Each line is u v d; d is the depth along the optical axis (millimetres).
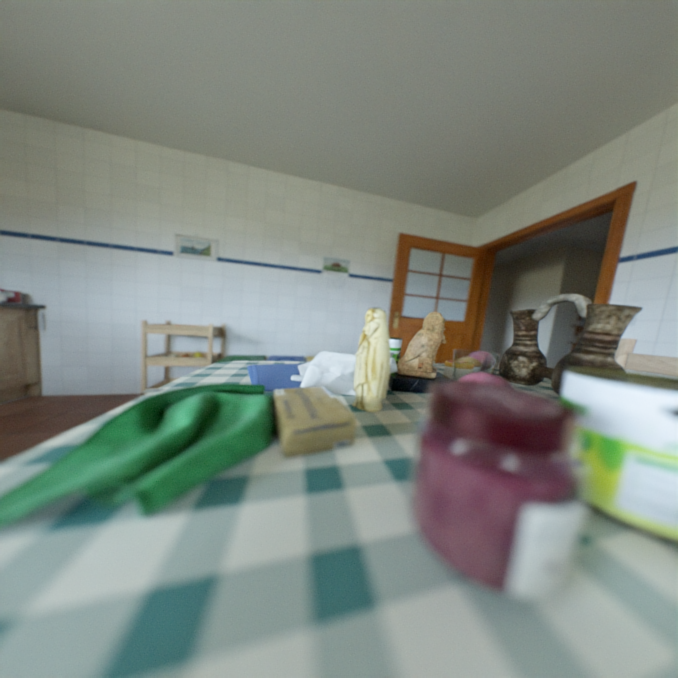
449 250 2125
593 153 1464
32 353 1565
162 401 214
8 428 1186
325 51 1013
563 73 1042
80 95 1293
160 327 1513
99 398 1660
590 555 107
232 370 437
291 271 1991
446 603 84
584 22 870
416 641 74
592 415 136
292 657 69
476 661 70
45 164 1498
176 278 1773
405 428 230
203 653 68
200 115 1375
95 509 115
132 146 1602
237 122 1408
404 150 1550
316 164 1739
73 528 105
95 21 957
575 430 81
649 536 119
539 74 1051
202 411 189
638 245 1235
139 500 107
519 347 470
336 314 2147
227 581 87
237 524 112
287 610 80
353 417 187
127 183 1621
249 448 160
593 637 77
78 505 117
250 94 1228
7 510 109
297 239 1970
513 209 1997
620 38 909
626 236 1284
